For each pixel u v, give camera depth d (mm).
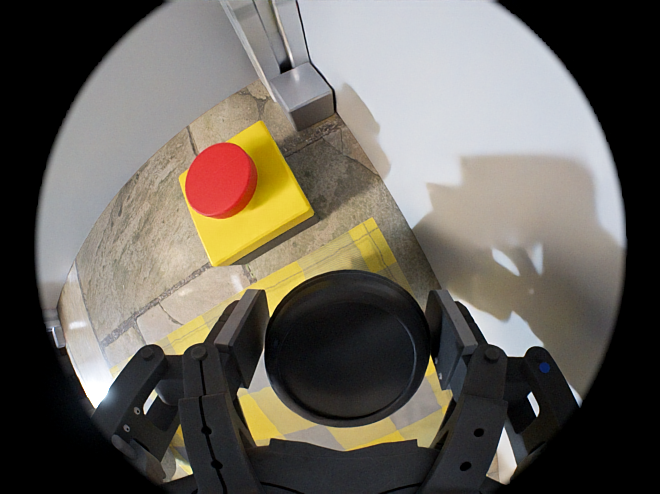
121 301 204
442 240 138
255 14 92
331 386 83
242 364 75
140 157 194
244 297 95
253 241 142
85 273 211
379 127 134
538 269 61
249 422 190
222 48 138
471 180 80
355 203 192
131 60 82
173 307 199
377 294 82
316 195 194
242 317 83
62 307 219
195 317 197
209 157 118
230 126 201
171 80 137
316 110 177
